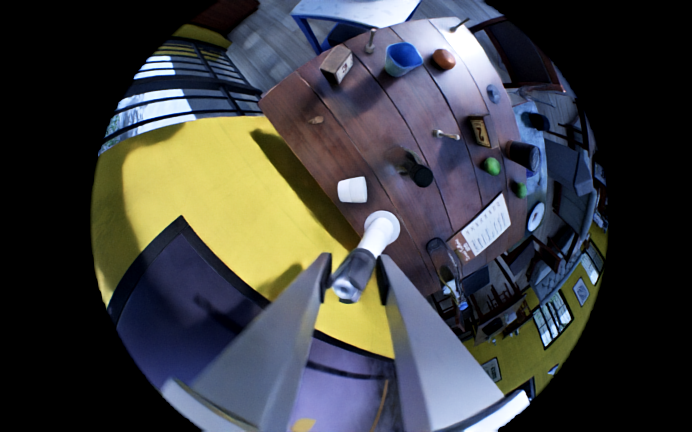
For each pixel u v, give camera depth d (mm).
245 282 217
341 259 591
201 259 168
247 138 415
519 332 1568
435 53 207
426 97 306
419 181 222
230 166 317
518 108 411
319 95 321
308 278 69
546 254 728
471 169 392
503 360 1370
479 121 276
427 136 361
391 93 311
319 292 70
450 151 374
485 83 240
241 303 193
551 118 519
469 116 305
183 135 195
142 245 88
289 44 636
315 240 508
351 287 70
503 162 362
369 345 435
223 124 328
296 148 393
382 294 72
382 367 378
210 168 258
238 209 298
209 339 115
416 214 479
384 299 70
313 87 308
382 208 474
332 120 355
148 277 77
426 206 464
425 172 214
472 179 407
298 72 283
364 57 261
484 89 253
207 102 808
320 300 71
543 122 316
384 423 187
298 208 510
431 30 177
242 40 518
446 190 433
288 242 396
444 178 416
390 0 143
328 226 632
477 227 485
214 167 269
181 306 106
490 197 430
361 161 408
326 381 213
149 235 105
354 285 70
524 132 476
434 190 436
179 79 188
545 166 534
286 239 395
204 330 117
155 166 128
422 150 382
